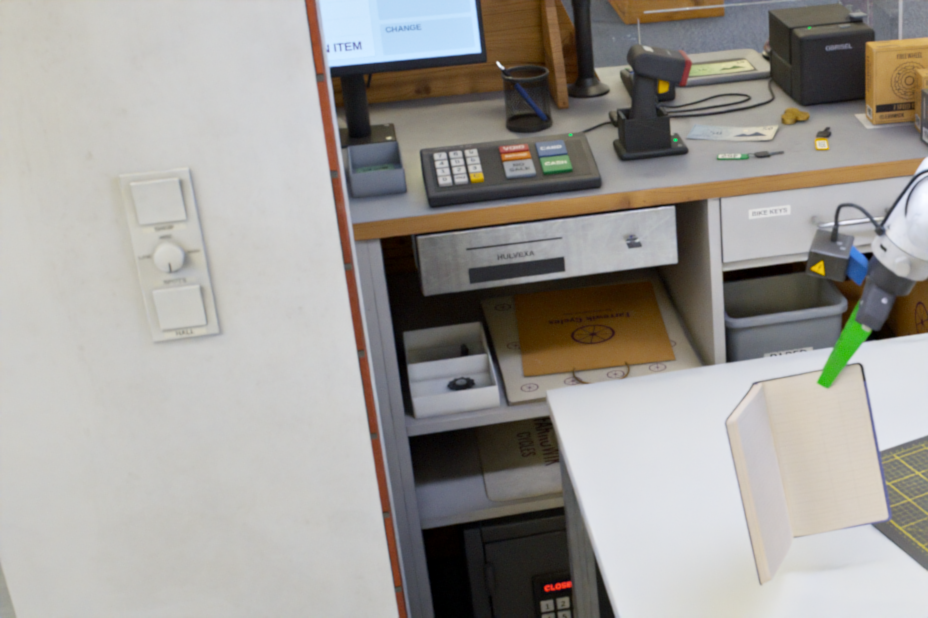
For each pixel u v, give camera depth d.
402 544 2.614
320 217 1.956
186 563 2.092
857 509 1.944
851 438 1.917
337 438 2.086
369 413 2.086
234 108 1.869
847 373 1.896
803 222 2.593
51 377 1.933
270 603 2.155
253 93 1.869
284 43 1.857
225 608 2.137
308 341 2.018
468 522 2.685
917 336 2.582
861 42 2.829
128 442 1.998
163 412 1.996
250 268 1.955
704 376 2.457
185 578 2.100
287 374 2.027
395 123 2.780
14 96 1.786
